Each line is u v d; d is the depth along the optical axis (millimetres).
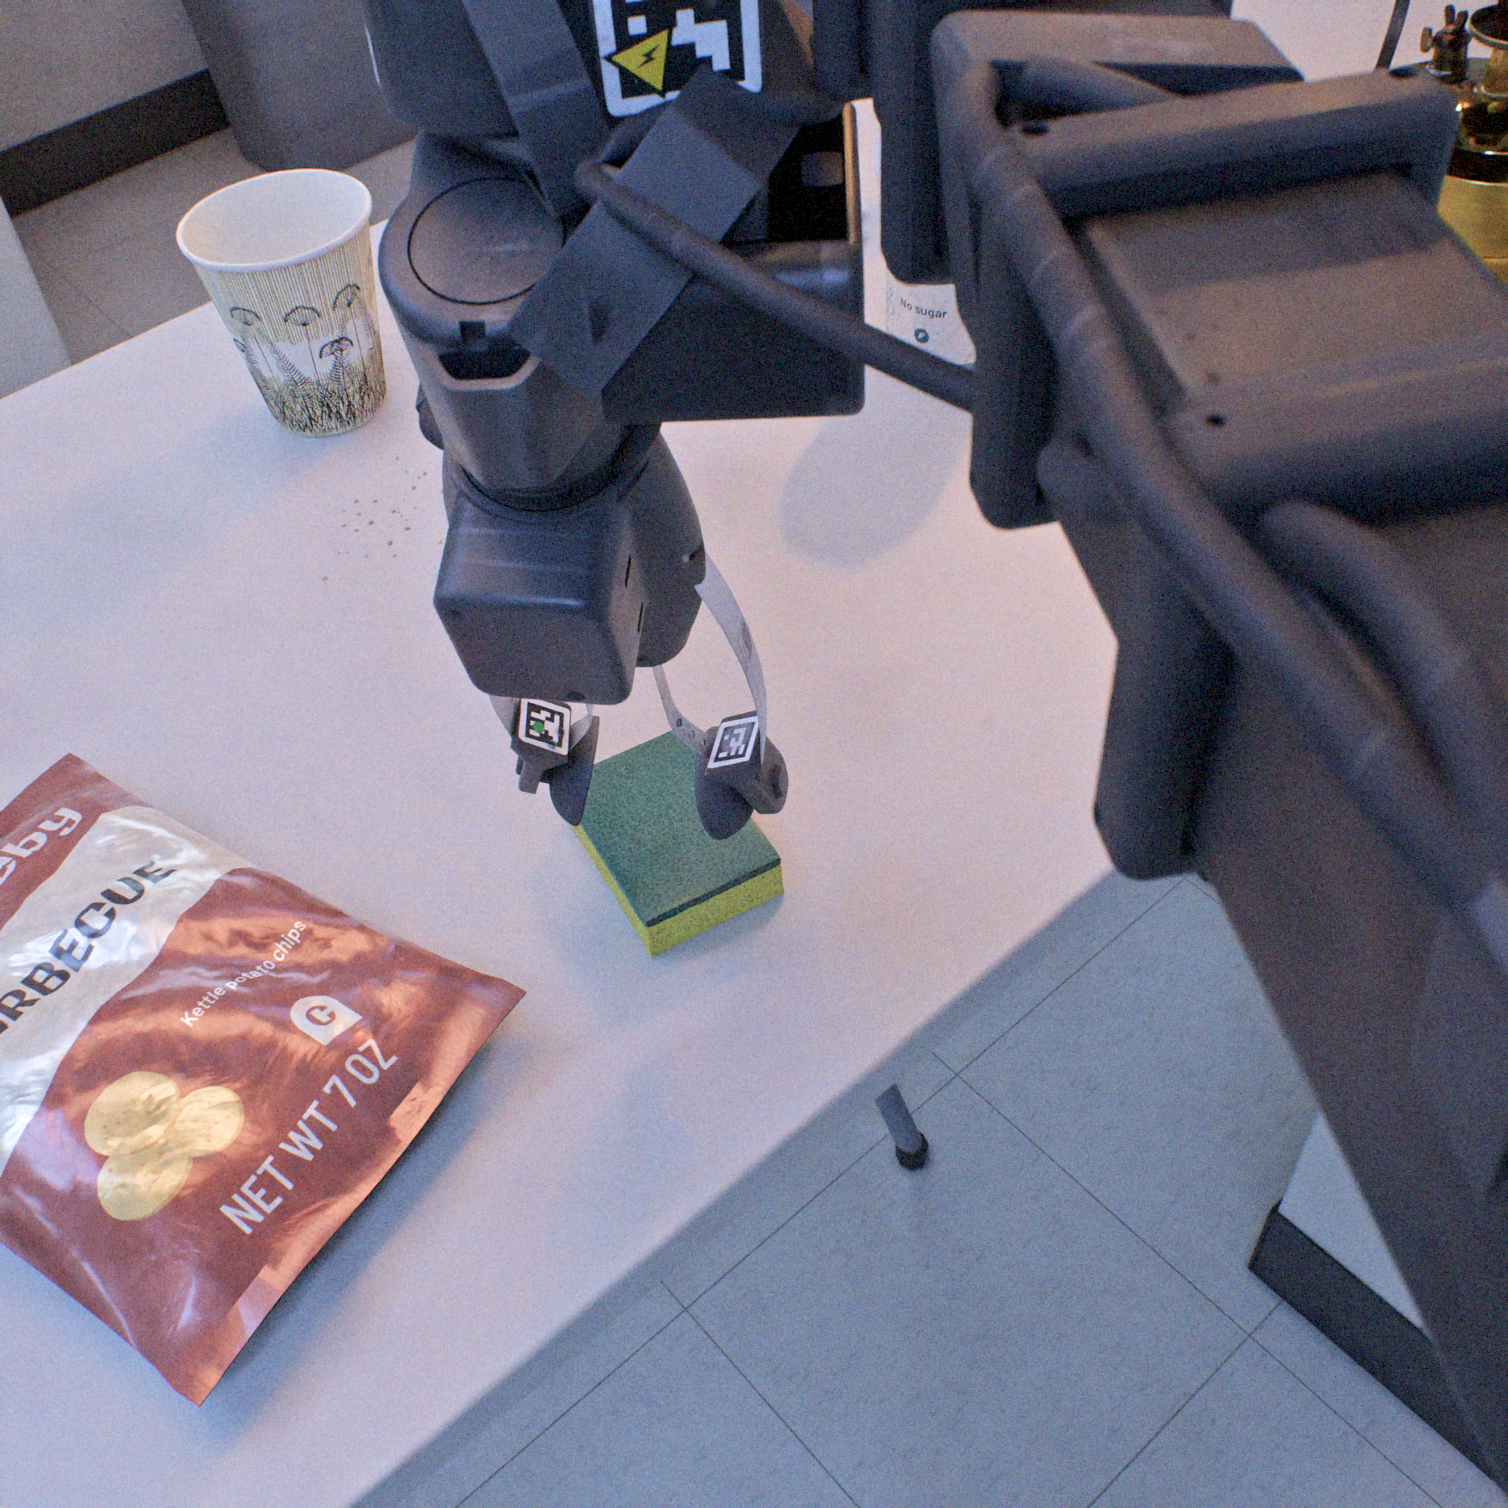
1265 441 143
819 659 706
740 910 615
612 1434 1213
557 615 366
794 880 627
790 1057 574
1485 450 143
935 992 588
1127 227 184
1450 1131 127
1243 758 156
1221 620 132
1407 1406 1186
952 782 654
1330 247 178
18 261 1804
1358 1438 1176
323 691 714
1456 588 139
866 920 612
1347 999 142
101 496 818
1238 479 141
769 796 556
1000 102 206
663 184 296
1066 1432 1192
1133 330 173
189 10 2408
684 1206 539
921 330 814
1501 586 138
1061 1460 1179
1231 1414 1193
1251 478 142
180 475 825
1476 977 114
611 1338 1262
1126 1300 1255
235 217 809
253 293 765
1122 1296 1257
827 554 752
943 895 617
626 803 627
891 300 820
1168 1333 1236
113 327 2278
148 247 2418
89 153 2529
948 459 792
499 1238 536
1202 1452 1176
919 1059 593
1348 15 1076
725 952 606
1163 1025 1415
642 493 382
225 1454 495
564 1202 543
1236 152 184
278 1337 518
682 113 293
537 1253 532
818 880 626
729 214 298
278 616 749
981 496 219
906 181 246
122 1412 506
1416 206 183
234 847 657
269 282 760
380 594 754
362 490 807
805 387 316
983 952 599
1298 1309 1236
